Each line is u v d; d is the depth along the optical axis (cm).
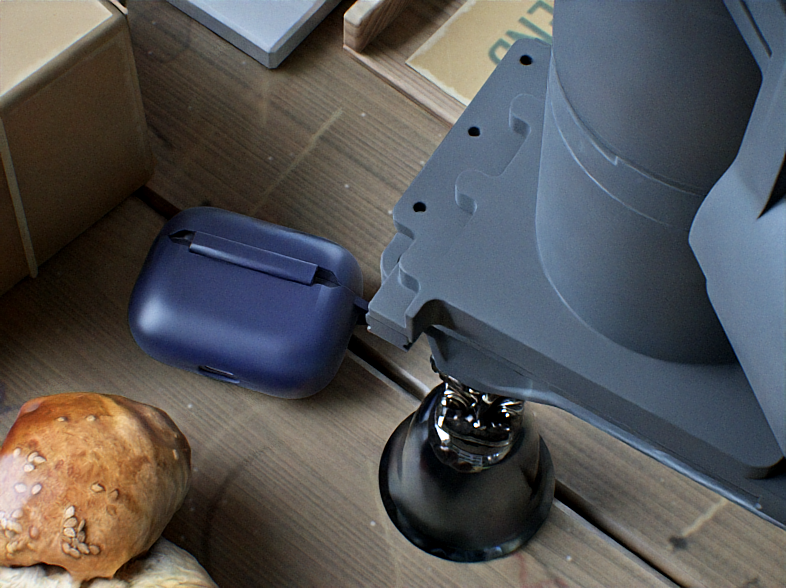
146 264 49.1
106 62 46.0
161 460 43.0
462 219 32.3
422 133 53.9
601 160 26.1
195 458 48.7
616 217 26.9
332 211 52.5
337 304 48.4
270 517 47.9
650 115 24.1
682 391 29.9
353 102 54.3
